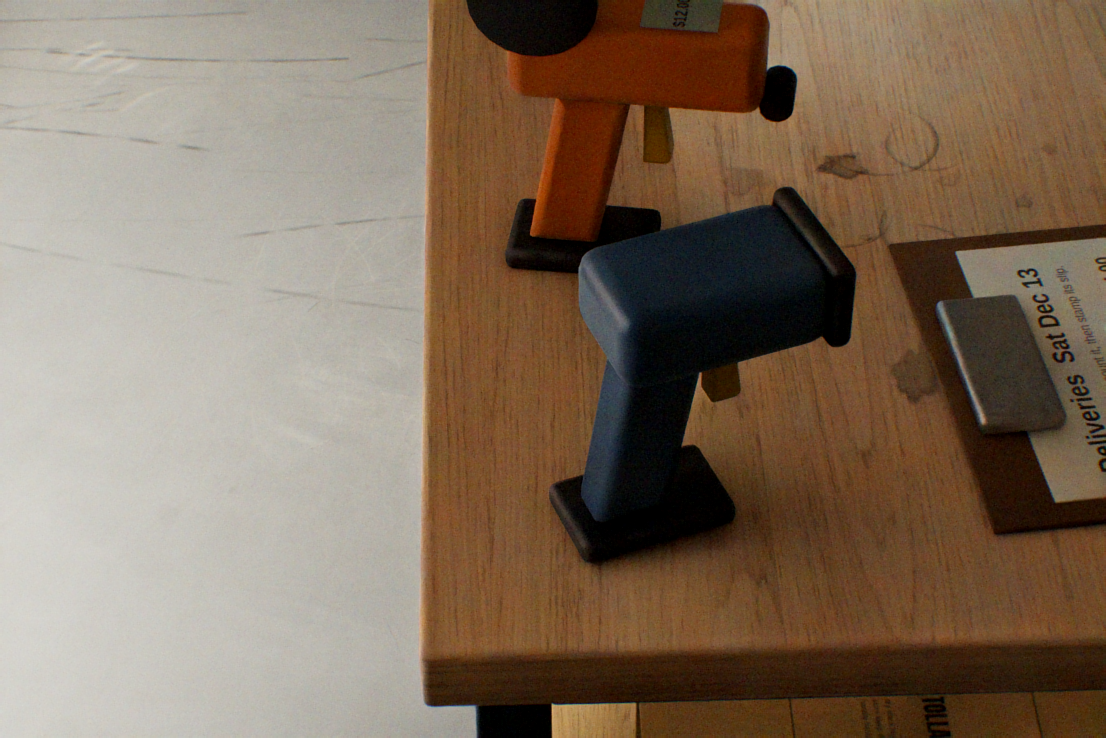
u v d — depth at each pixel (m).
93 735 2.324
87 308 2.770
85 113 3.037
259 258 2.833
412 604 2.442
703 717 1.776
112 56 3.124
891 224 1.447
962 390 1.337
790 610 1.227
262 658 2.392
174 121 3.024
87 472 2.580
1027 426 1.307
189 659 2.392
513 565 1.250
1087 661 1.223
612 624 1.220
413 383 2.677
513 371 1.356
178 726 2.331
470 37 1.588
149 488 2.562
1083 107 1.530
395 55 3.123
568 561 1.252
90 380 2.683
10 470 2.583
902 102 1.534
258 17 3.186
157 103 3.051
